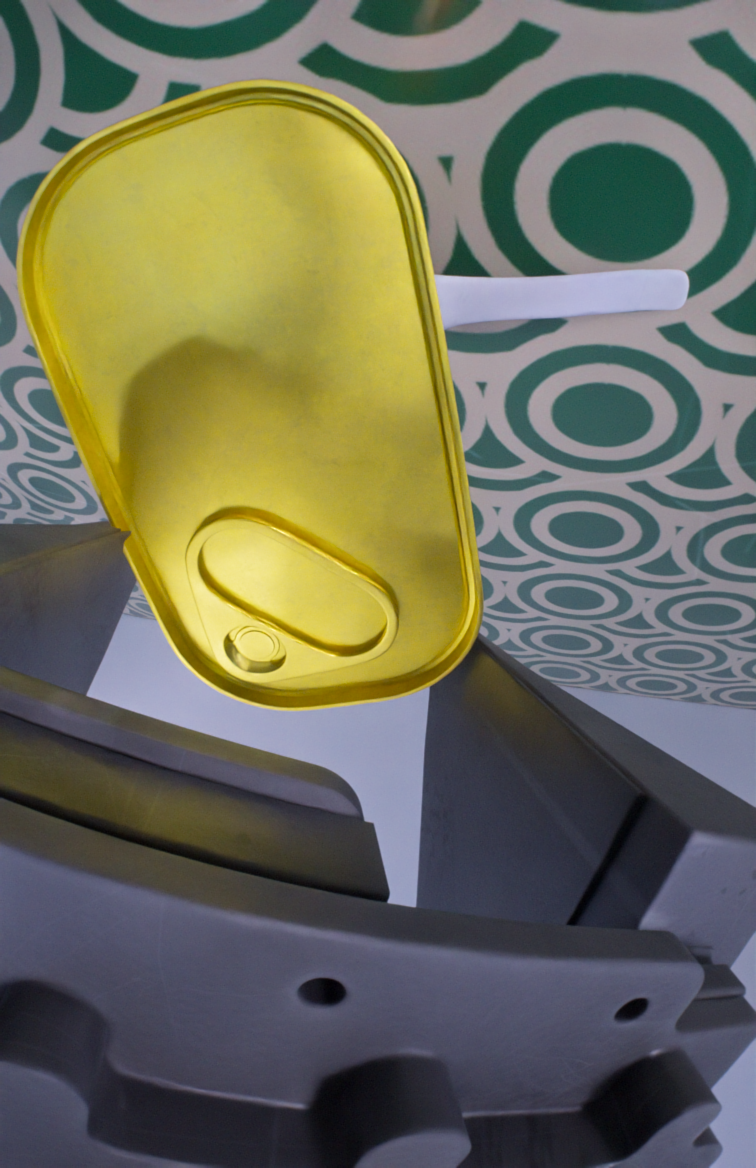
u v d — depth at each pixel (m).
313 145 0.063
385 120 0.136
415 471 0.090
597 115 0.120
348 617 0.106
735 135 0.112
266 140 0.063
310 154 0.064
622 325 0.185
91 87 0.132
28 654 0.067
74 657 0.085
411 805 0.610
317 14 0.109
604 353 0.199
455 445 0.084
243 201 0.068
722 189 0.127
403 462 0.089
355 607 0.105
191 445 0.088
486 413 0.249
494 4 0.099
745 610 0.358
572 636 0.478
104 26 0.112
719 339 0.176
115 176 0.065
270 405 0.084
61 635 0.077
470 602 0.104
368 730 0.654
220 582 0.102
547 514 0.313
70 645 0.082
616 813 0.060
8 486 0.447
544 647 0.519
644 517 0.292
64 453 0.370
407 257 0.072
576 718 0.077
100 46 0.118
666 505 0.276
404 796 0.616
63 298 0.074
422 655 0.111
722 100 0.104
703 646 0.433
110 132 0.059
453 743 0.103
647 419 0.225
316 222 0.069
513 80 0.117
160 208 0.068
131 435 0.087
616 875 0.058
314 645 0.109
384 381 0.082
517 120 0.128
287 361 0.080
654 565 0.335
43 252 0.070
